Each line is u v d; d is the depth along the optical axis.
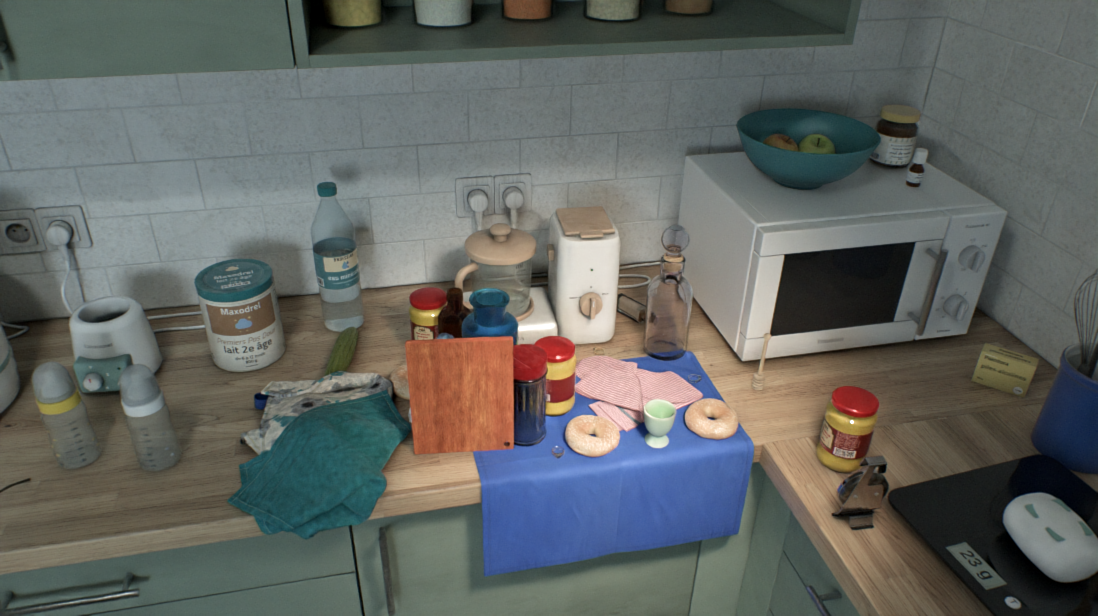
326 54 1.131
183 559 1.212
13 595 1.177
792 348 1.475
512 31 1.264
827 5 1.322
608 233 1.441
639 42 1.218
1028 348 1.542
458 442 1.259
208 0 1.064
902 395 1.412
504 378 1.204
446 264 1.707
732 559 1.496
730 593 1.547
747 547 1.487
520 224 1.697
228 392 1.392
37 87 1.368
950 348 1.538
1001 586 1.029
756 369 1.471
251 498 1.164
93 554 1.122
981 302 1.653
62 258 1.524
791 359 1.500
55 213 1.469
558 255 1.446
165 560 1.205
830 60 1.660
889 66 1.696
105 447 1.269
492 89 1.539
